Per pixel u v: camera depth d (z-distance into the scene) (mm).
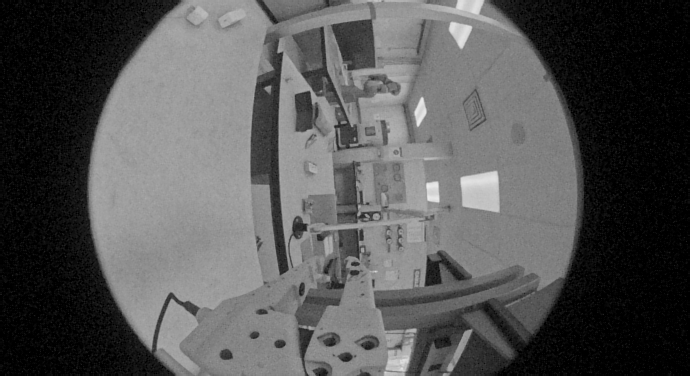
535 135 822
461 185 2690
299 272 89
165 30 96
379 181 3304
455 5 1023
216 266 257
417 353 420
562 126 446
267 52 1693
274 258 1777
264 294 67
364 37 2037
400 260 3210
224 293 257
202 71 218
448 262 549
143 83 107
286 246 533
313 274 98
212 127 272
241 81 340
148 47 84
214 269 251
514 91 931
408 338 2850
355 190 2840
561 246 505
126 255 96
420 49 2731
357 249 2647
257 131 757
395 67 3693
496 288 291
